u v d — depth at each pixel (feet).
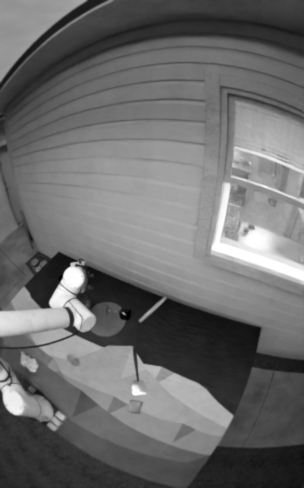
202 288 4.316
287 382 3.508
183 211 3.358
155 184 3.295
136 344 3.446
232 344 3.250
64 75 2.261
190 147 2.561
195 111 2.116
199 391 2.551
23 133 4.002
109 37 1.370
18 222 11.966
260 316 3.887
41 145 3.990
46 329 1.788
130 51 1.601
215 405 2.239
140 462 1.258
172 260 4.235
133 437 1.790
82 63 1.965
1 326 1.237
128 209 3.979
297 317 3.234
